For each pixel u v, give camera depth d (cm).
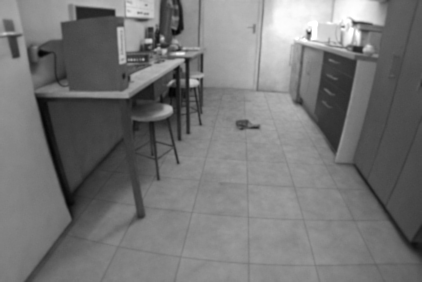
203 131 248.2
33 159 96.7
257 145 222.6
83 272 97.9
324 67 232.5
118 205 143.4
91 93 102.0
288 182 170.6
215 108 314.9
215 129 253.5
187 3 354.2
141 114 157.1
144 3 241.4
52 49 120.6
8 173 82.4
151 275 100.9
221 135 240.5
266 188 164.2
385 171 138.3
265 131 252.0
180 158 198.4
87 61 97.0
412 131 114.7
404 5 120.1
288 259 110.5
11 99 82.1
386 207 132.5
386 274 97.5
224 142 226.7
